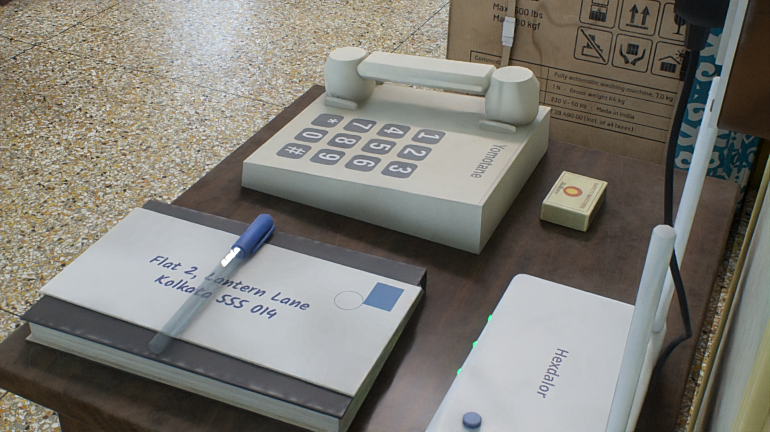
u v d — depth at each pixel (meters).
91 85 2.376
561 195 0.697
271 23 2.734
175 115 2.250
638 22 1.870
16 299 1.663
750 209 1.948
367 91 0.796
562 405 0.498
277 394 0.515
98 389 0.543
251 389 0.518
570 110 2.036
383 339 0.551
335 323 0.562
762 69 0.349
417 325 0.595
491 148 0.710
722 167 1.818
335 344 0.547
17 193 1.951
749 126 0.363
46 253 1.778
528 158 0.733
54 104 2.286
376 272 0.608
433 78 0.749
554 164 0.766
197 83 2.396
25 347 0.572
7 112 2.248
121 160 2.070
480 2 2.000
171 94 2.342
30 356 0.565
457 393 0.504
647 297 0.373
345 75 0.781
